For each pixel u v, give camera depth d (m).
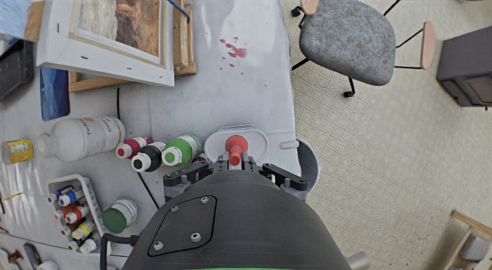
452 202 1.314
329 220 1.302
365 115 1.235
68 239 0.485
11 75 0.470
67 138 0.311
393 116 1.237
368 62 0.747
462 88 1.062
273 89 0.505
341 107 1.230
